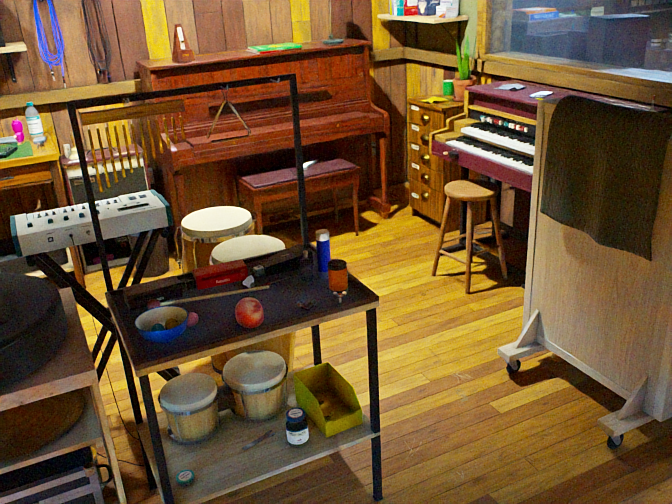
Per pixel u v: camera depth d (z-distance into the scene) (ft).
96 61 13.928
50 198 14.462
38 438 6.405
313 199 15.820
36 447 6.263
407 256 13.945
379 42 16.665
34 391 5.741
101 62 13.978
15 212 14.237
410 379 9.914
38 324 5.904
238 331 6.264
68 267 13.198
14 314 6.052
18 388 5.710
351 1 16.008
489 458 8.288
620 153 7.517
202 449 7.242
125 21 13.911
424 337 10.983
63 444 6.323
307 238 7.984
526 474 8.003
